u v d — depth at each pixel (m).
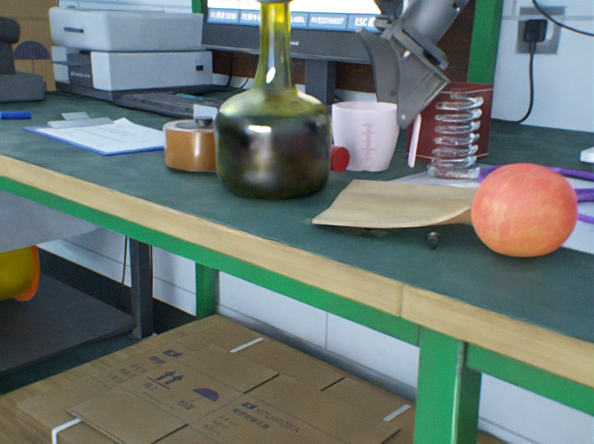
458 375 0.581
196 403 1.434
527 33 1.263
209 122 0.902
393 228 0.690
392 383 1.666
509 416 1.473
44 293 2.246
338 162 0.854
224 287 2.017
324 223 0.665
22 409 1.438
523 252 0.600
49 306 2.154
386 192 0.797
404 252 0.623
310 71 1.478
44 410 1.426
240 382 1.513
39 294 2.239
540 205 0.579
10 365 1.815
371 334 1.678
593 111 1.238
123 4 2.053
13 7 1.650
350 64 1.511
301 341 1.847
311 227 0.687
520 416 1.456
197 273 1.985
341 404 1.440
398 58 0.864
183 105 1.314
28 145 1.026
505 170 0.606
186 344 1.694
